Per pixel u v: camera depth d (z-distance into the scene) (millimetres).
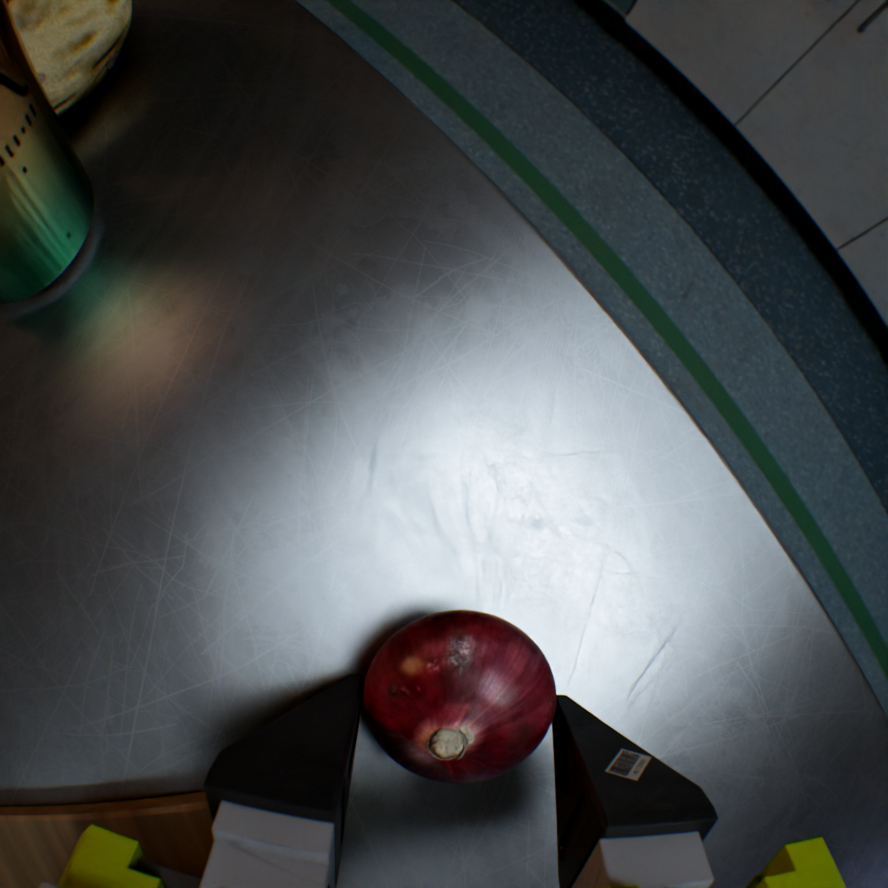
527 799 168
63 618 150
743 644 192
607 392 196
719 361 1265
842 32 858
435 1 1306
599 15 1393
